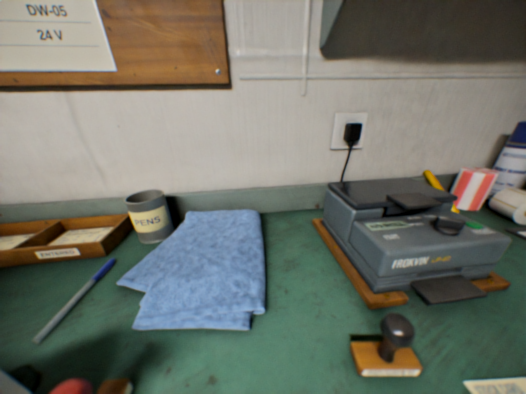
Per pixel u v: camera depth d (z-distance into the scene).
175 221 0.482
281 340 0.225
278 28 0.363
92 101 0.375
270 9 0.350
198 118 0.413
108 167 0.433
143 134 0.413
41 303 0.278
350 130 0.435
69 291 0.296
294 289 0.289
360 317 0.248
